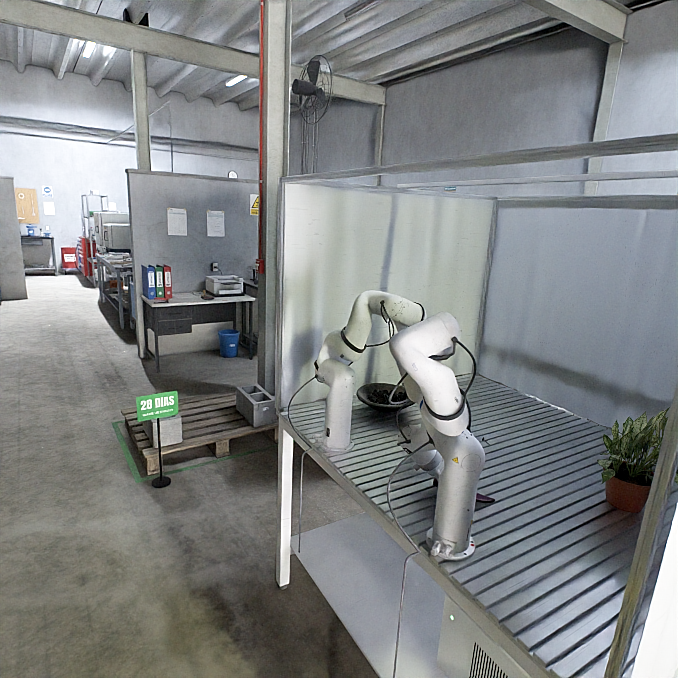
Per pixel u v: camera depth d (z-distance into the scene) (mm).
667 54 5752
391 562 2047
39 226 11135
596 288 1954
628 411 1878
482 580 1087
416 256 2183
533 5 5198
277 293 1867
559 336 2113
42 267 10975
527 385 2289
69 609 2009
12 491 2802
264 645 1886
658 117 5898
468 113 8336
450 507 1132
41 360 5135
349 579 1940
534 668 924
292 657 1841
